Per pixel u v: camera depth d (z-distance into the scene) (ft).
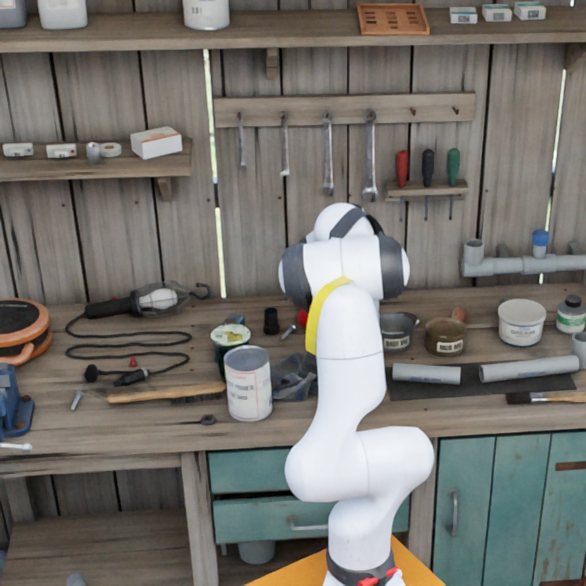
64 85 8.758
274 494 9.503
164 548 10.590
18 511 10.757
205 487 8.725
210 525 8.952
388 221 9.777
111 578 10.244
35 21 8.258
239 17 8.444
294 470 6.156
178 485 11.152
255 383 8.262
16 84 8.708
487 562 9.533
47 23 8.059
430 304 9.951
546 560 9.607
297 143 9.266
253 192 9.466
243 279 9.926
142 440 8.276
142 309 9.640
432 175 9.581
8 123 8.875
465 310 9.879
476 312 9.855
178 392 8.549
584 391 8.887
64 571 10.305
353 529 6.436
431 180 9.464
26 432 8.275
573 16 8.648
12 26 8.087
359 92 9.083
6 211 9.291
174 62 8.762
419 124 9.304
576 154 9.631
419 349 9.341
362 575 6.583
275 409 8.600
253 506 8.861
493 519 9.259
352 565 6.567
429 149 9.306
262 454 8.578
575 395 8.753
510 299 10.054
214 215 9.542
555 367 8.966
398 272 6.191
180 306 9.548
